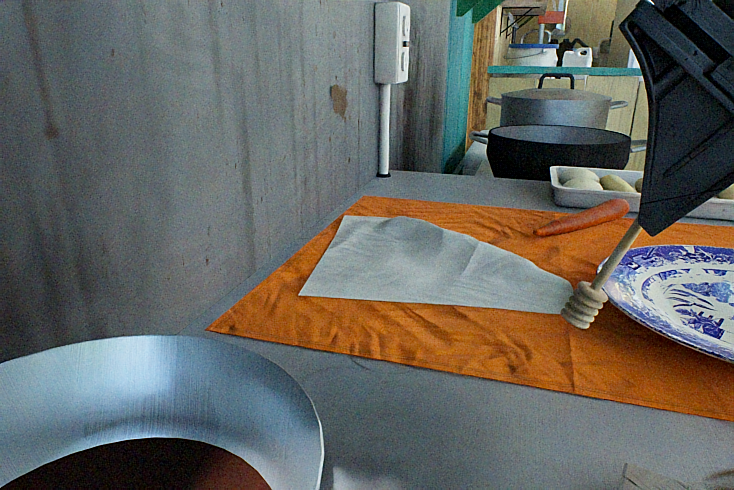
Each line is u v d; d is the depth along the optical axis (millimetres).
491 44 2258
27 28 267
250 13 471
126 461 246
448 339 410
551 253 588
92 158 316
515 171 1001
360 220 690
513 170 1003
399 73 852
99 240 328
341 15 689
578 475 282
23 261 279
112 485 233
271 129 534
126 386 258
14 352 277
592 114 1240
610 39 4226
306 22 587
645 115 2182
